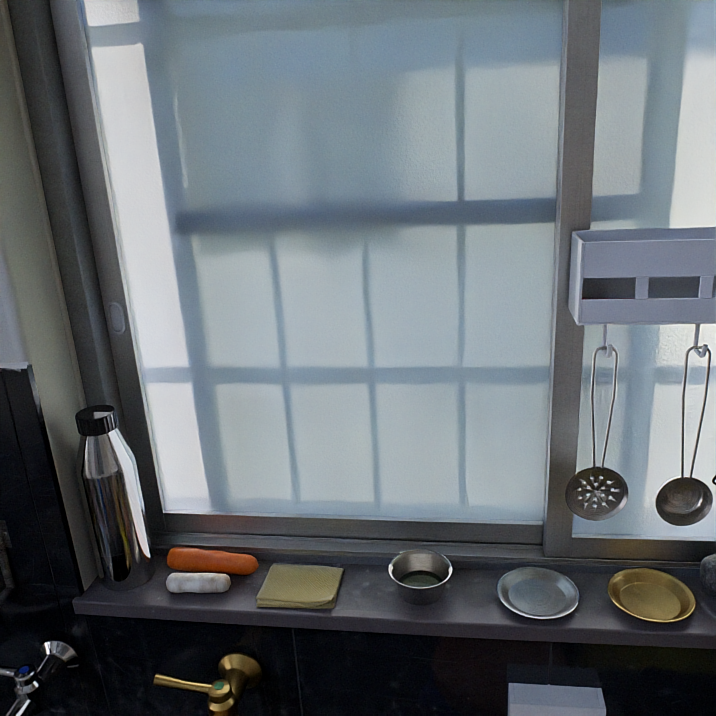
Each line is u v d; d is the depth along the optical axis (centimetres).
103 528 84.2
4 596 85.6
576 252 69.2
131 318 87.0
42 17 73.7
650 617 77.7
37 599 88.2
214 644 86.5
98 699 93.0
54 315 81.7
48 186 78.5
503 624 78.3
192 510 96.0
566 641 77.7
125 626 87.6
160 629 86.9
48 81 74.9
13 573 87.3
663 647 77.3
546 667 80.5
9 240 73.4
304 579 87.1
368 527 92.0
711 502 72.7
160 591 87.2
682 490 74.9
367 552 89.7
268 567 90.8
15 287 74.5
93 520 84.1
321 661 85.0
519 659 80.6
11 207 73.7
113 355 88.5
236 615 83.2
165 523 96.5
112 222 82.3
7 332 75.6
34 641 91.0
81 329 84.2
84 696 93.3
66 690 93.3
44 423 79.7
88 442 81.7
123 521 84.5
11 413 79.0
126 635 88.1
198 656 87.6
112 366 88.9
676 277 72.0
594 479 75.0
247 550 92.4
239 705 89.6
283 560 92.0
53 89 75.8
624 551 84.8
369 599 83.7
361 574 88.4
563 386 78.6
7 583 86.8
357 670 84.7
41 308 79.1
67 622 88.9
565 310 75.6
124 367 88.8
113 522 84.0
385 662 83.6
